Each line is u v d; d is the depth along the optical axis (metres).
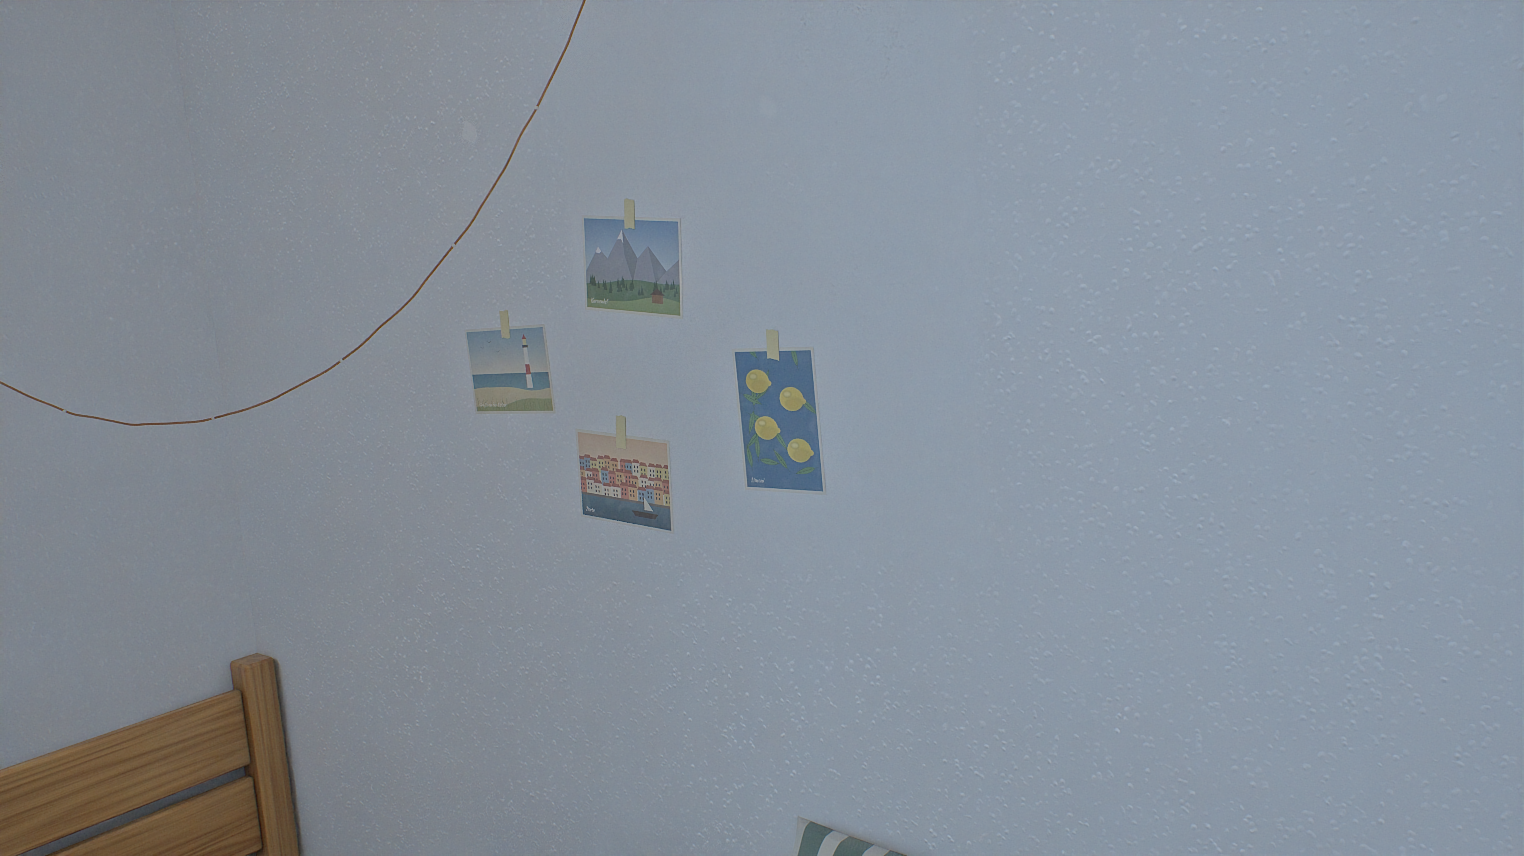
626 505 1.499
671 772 1.527
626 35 1.380
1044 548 1.168
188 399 1.989
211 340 2.012
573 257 1.487
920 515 1.246
